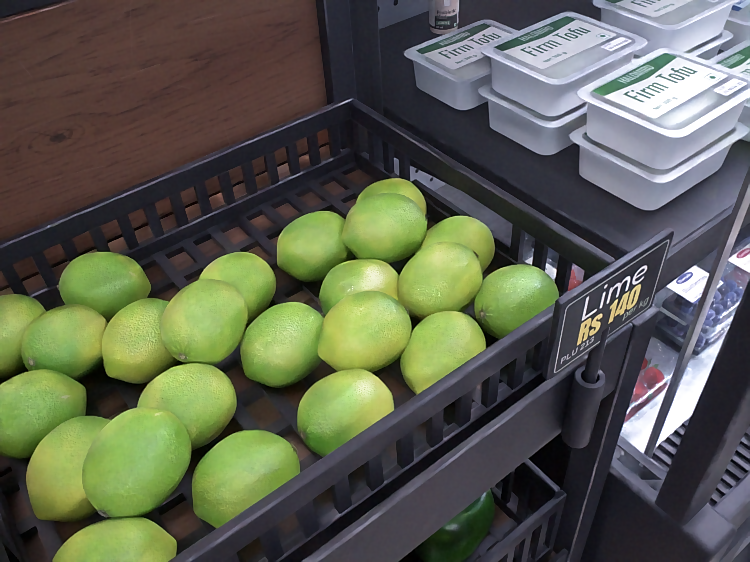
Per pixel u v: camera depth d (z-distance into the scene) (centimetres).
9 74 45.8
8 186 49.6
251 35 55.2
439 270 42.7
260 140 55.0
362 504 36.9
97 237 50.7
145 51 50.6
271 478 34.8
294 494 32.1
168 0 49.7
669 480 57.5
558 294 44.4
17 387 39.1
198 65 53.8
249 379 45.4
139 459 33.4
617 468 63.7
